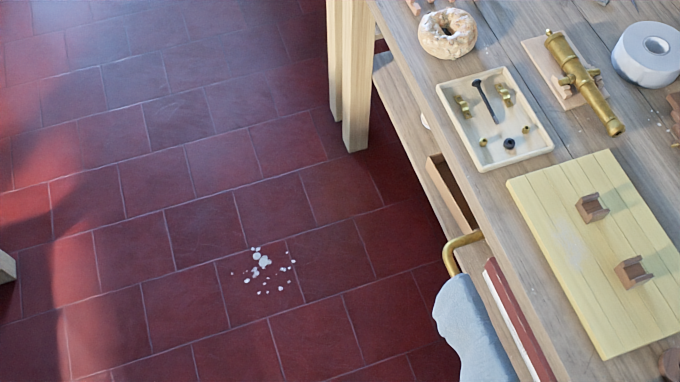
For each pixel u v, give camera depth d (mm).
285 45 1924
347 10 1246
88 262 1545
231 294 1502
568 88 801
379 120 1775
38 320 1467
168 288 1509
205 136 1745
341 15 1391
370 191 1652
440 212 1240
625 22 888
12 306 1485
